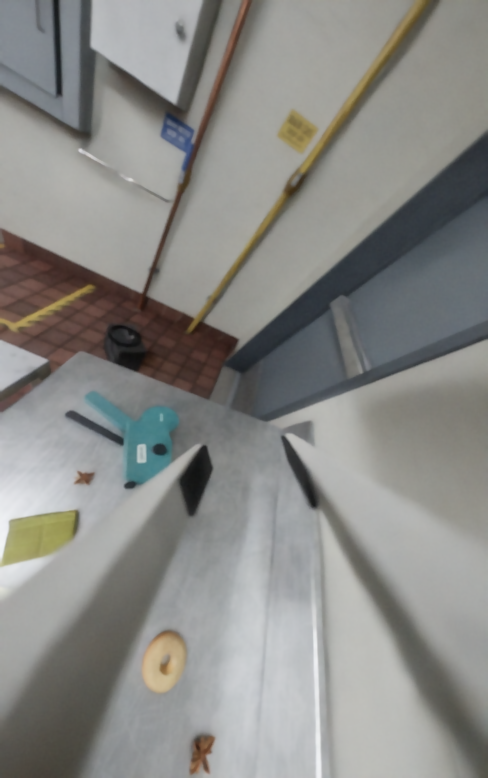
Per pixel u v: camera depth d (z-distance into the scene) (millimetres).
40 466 375
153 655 297
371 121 959
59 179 1371
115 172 1228
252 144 1085
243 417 629
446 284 762
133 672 289
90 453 417
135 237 1569
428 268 878
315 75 894
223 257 1560
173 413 496
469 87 849
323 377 1020
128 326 1455
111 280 1905
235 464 530
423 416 401
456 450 335
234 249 1501
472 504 290
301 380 1158
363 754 247
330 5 775
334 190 1162
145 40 833
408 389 454
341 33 812
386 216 1042
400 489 364
